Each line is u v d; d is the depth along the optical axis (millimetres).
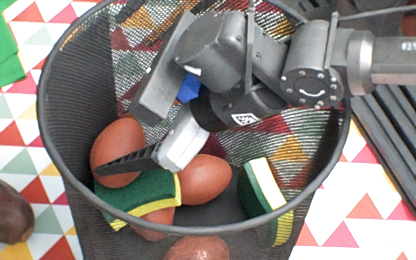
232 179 1228
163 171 1118
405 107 1289
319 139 1032
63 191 1234
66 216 1215
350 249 1206
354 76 861
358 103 1289
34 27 1374
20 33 1367
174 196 1105
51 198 1227
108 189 1129
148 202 1112
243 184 1177
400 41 864
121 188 1124
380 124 1276
